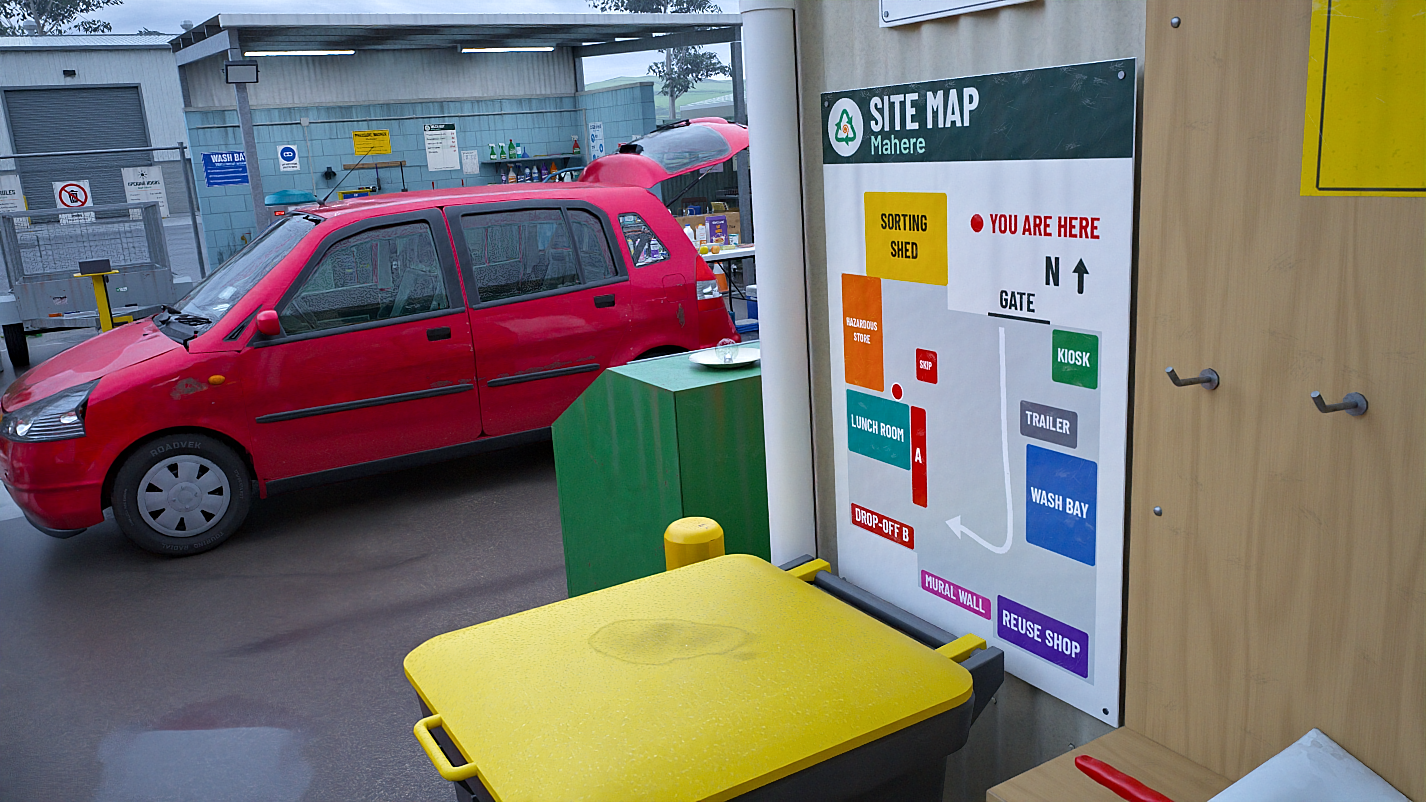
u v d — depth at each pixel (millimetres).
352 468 5288
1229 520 1213
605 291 5825
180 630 4207
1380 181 1012
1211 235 1171
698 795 1205
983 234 1479
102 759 3311
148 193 12980
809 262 1854
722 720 1293
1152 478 1293
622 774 1209
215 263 13310
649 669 1426
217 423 4920
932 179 1546
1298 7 1050
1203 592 1259
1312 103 1053
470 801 1529
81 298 9915
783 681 1372
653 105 13738
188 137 12976
